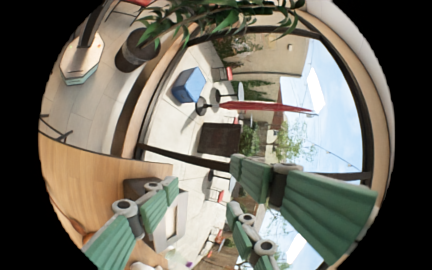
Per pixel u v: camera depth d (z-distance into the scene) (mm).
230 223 79
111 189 183
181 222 252
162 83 1051
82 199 84
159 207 53
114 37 459
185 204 273
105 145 755
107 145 779
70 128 331
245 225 63
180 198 253
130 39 478
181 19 437
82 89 390
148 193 57
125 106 949
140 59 643
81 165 107
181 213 255
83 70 255
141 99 888
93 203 114
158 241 159
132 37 484
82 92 401
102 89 625
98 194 139
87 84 430
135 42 541
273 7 227
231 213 84
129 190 202
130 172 253
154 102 1007
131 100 1009
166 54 1017
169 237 211
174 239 214
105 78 616
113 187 191
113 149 852
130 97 987
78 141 435
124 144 771
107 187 173
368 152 192
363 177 173
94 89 532
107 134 775
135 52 593
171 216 232
